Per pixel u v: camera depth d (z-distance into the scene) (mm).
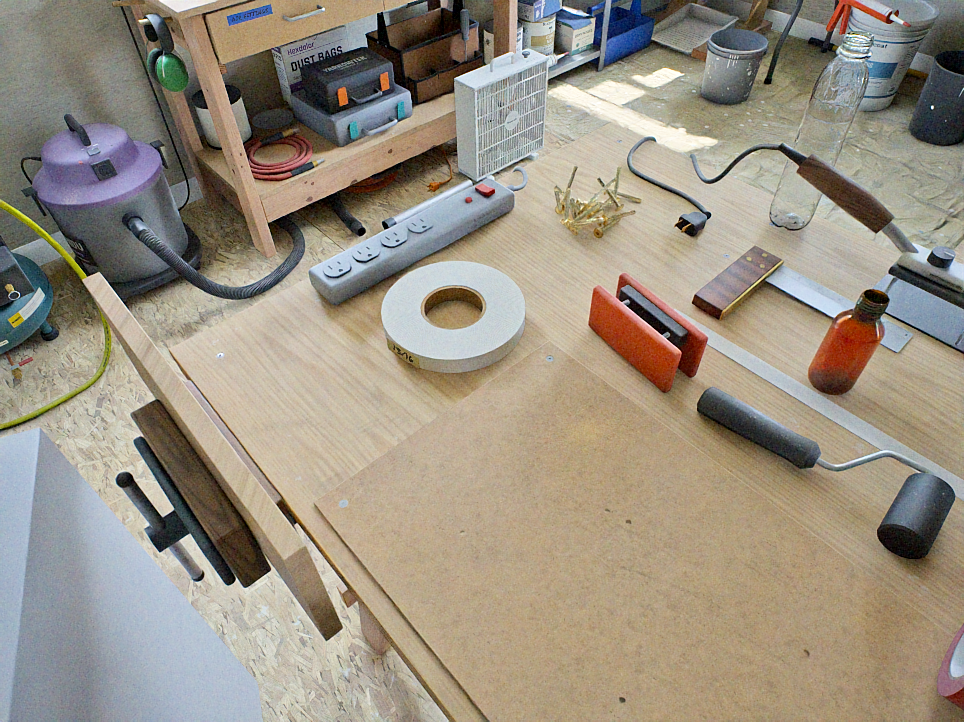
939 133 2561
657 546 559
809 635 506
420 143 2403
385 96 2312
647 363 678
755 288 774
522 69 2315
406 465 622
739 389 680
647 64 3172
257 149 2271
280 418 671
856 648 499
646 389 684
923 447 625
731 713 471
